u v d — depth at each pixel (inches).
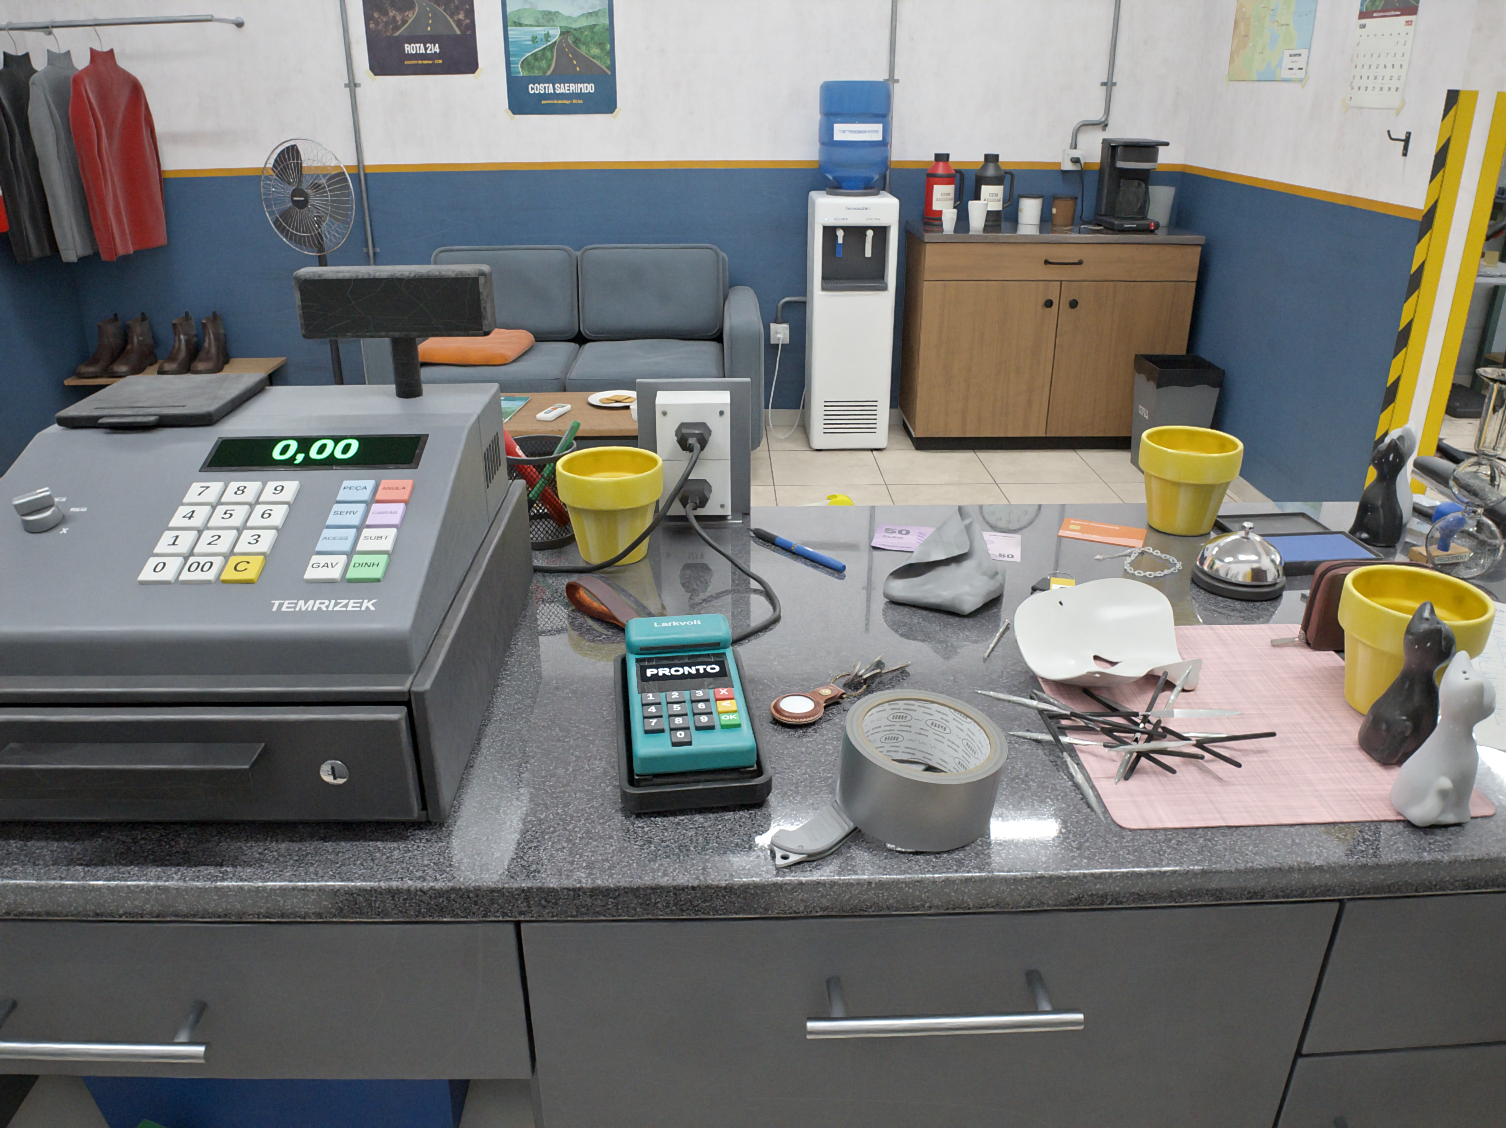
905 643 36.77
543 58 161.97
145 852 26.60
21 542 28.43
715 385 45.37
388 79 162.50
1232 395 155.53
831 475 162.22
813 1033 25.65
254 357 178.59
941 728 29.22
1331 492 129.98
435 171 167.97
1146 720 31.14
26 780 24.93
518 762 30.36
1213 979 27.65
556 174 168.69
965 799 26.14
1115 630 36.57
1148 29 162.32
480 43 160.93
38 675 26.32
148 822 27.71
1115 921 26.76
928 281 160.37
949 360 165.13
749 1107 28.99
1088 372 166.37
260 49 160.20
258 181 167.69
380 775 26.28
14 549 28.21
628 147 167.42
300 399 35.48
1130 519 47.13
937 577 38.97
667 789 27.77
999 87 165.24
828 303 162.67
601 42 161.31
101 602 26.70
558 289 164.88
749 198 170.89
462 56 161.49
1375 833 27.22
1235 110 152.10
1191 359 162.37
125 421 32.06
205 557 27.78
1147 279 160.96
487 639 32.66
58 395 168.54
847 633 37.45
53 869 25.93
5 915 25.81
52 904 25.70
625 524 41.63
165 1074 28.11
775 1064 28.37
